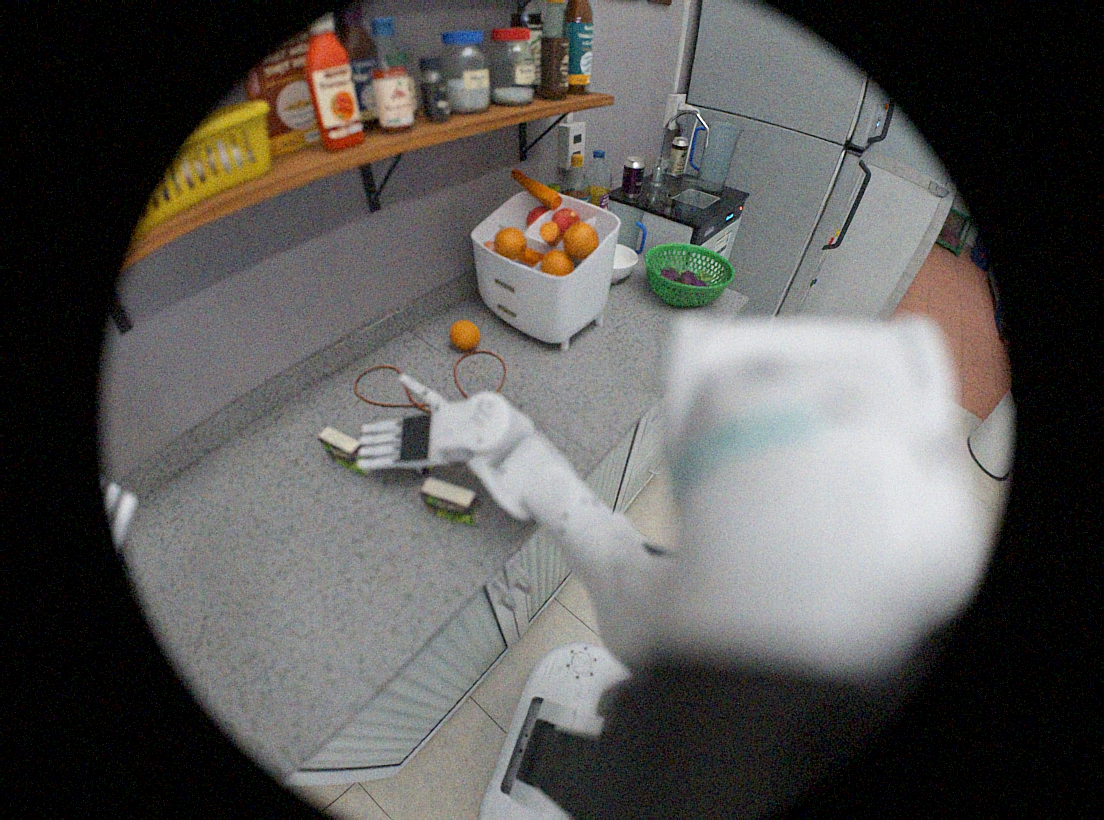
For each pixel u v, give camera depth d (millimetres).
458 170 880
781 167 1313
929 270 3174
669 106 1351
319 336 826
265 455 725
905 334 181
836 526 90
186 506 643
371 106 578
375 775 788
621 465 1078
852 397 115
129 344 535
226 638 508
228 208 423
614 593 403
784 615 82
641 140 1360
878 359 174
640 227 1145
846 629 74
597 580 425
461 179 899
